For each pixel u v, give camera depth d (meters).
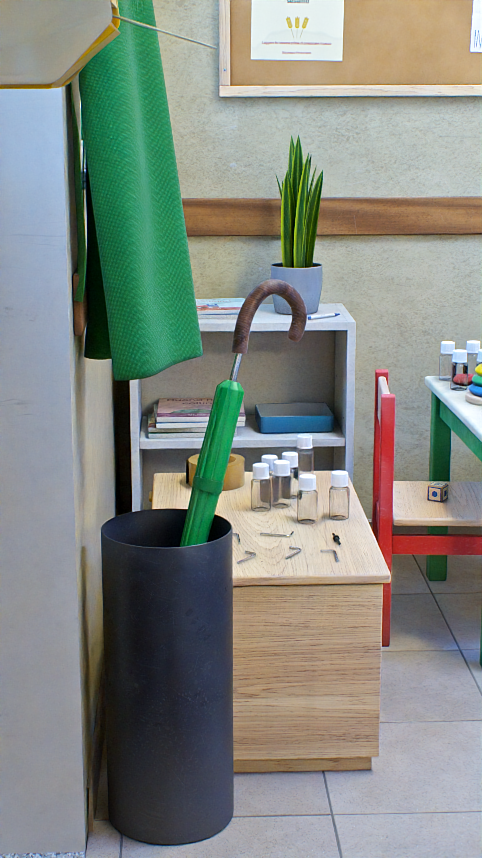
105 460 2.899
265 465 2.663
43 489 2.051
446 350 3.214
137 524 2.273
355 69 3.310
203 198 3.367
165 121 2.083
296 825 2.265
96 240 2.167
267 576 2.332
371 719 2.406
